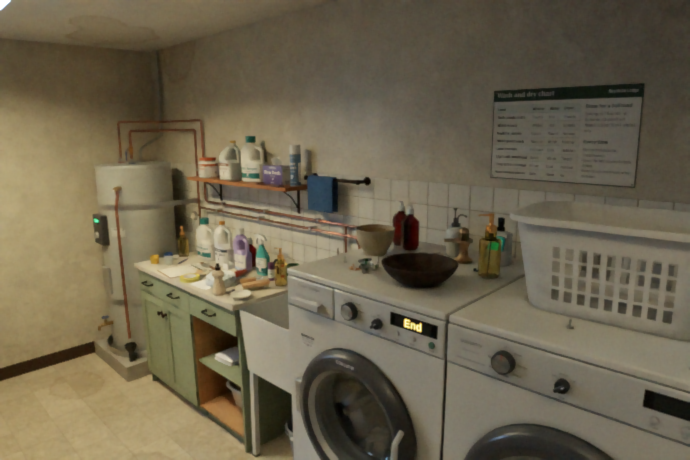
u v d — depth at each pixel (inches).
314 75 105.62
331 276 66.61
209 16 109.86
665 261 43.69
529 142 75.01
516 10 73.33
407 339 56.81
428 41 84.84
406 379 58.03
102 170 133.71
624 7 63.16
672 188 62.53
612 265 58.17
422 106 87.73
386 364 59.95
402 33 88.33
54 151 139.76
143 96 156.86
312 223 113.13
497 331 48.55
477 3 77.50
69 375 140.35
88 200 148.60
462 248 72.63
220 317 103.56
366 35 94.14
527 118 74.66
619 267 46.56
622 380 40.68
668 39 60.27
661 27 60.59
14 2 92.37
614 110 65.95
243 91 124.22
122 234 136.10
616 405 41.30
